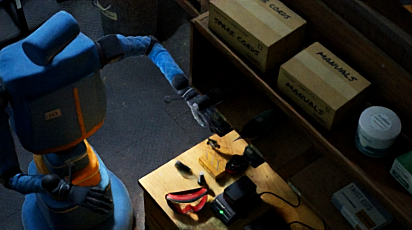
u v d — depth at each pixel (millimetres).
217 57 2563
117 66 4432
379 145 1986
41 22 4645
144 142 4084
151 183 2849
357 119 2118
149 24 4415
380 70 2045
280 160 2382
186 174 2883
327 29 2155
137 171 3960
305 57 2126
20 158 3976
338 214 2262
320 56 2131
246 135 2413
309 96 2067
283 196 2838
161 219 2877
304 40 2281
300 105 2127
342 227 2233
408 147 2061
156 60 3077
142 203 3834
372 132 1975
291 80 2095
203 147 2969
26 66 2680
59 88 2730
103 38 2818
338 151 2020
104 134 4106
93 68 2819
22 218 3591
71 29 2590
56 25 2560
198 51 2459
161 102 4270
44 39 2520
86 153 3213
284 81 2126
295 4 2225
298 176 2345
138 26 4359
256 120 2419
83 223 3449
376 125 1990
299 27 2179
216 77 2595
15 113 2761
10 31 4584
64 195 2505
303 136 2448
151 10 4333
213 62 2567
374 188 1948
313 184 2328
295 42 2225
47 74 2682
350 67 2109
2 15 4673
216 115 2626
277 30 2162
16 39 4533
